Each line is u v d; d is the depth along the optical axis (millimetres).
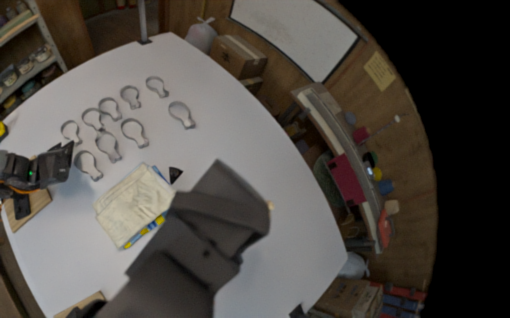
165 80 648
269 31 710
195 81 648
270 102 1167
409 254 386
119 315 100
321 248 554
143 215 540
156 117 621
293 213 573
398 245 531
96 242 565
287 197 581
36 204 565
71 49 1207
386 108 304
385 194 549
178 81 647
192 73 655
